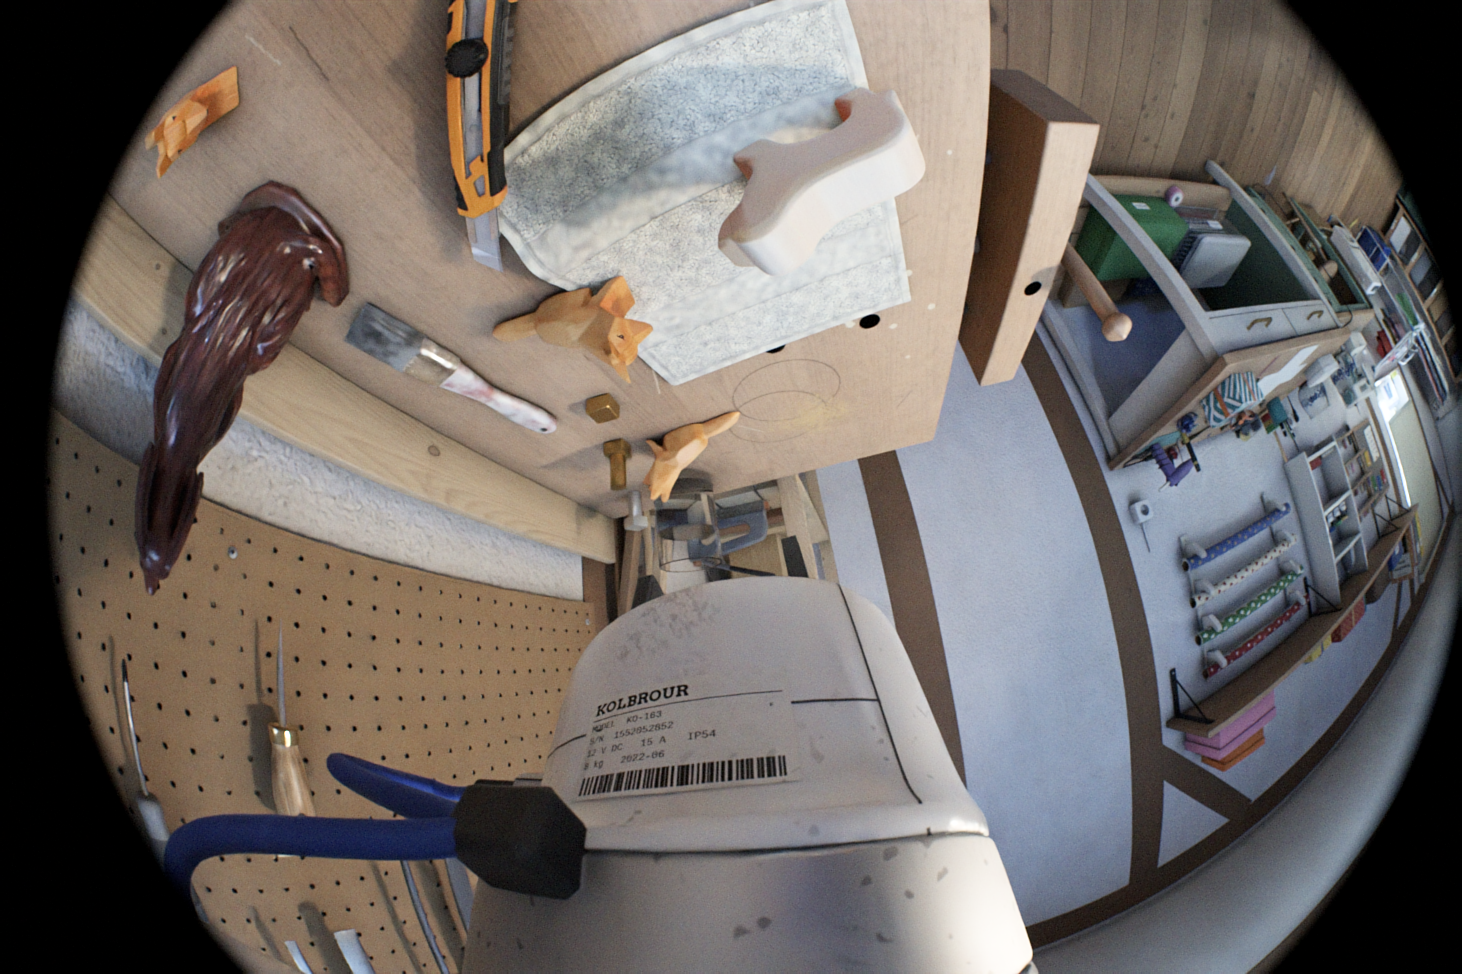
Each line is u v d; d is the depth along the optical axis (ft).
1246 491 2.948
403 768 0.737
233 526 0.467
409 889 0.454
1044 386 4.172
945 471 4.207
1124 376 3.907
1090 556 3.484
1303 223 1.766
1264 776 1.627
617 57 0.417
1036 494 3.855
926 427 1.816
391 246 0.584
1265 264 2.224
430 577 1.088
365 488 0.968
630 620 0.253
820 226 0.555
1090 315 4.264
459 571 1.292
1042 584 3.560
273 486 0.641
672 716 0.174
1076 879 2.266
